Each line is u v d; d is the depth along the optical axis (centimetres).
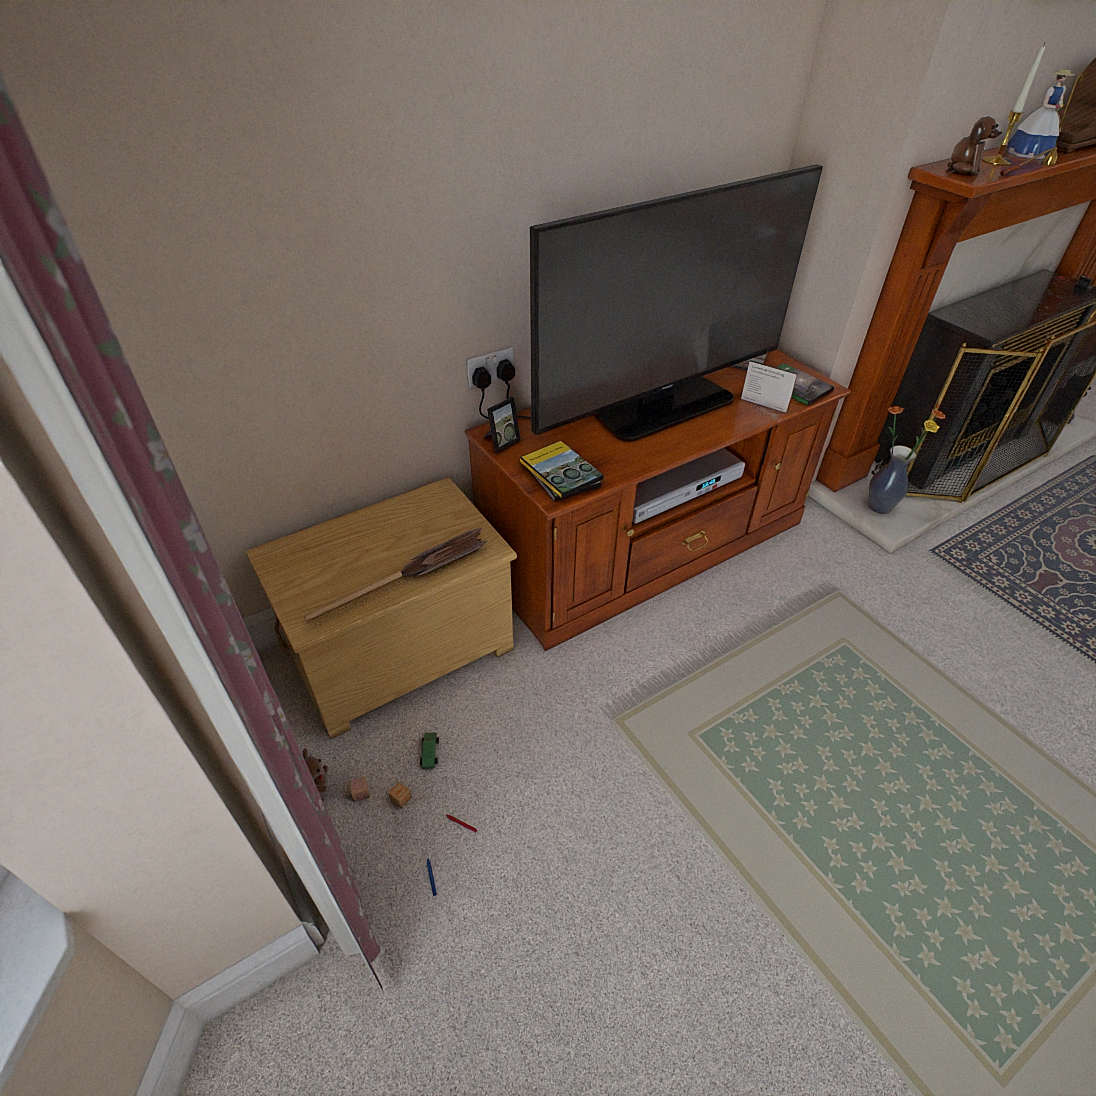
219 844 114.9
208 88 128.5
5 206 47.1
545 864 169.2
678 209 170.0
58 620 76.5
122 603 97.0
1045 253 260.5
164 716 92.6
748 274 196.8
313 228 152.5
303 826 107.7
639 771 187.1
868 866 169.2
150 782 98.2
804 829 175.6
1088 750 193.2
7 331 53.1
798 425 217.8
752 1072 140.3
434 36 143.4
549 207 180.5
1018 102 187.4
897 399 260.3
